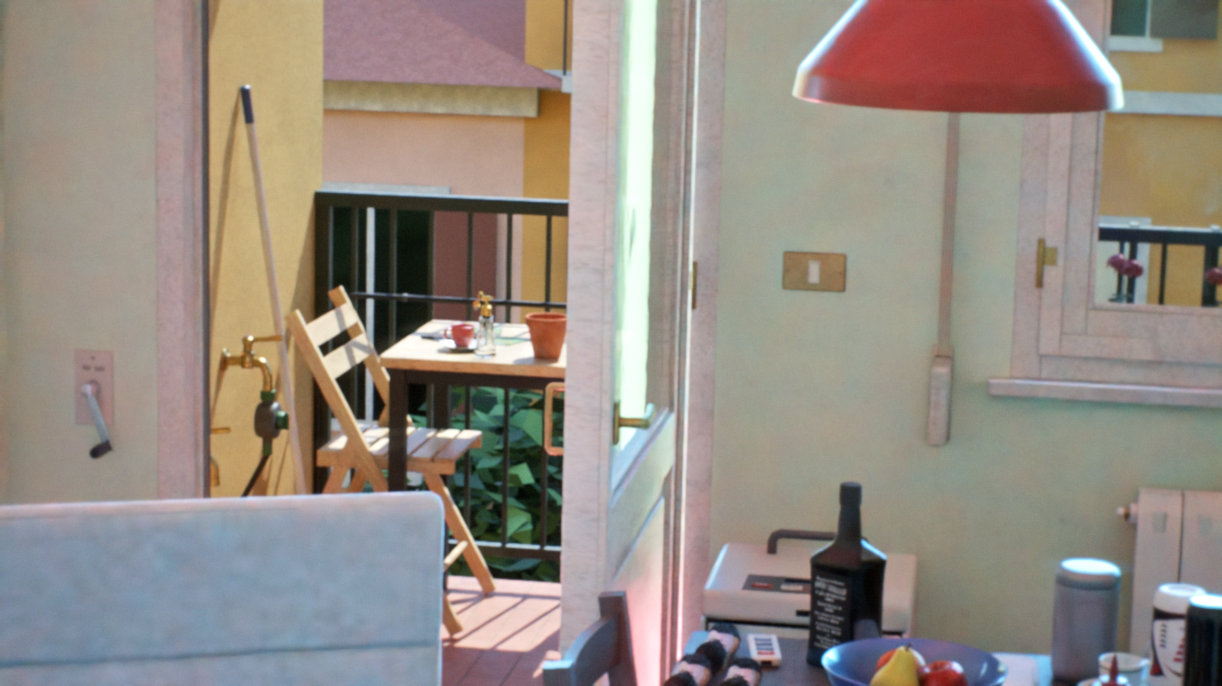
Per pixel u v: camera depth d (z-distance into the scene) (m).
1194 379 4.646
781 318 4.755
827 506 4.801
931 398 4.584
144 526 2.148
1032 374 4.694
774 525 4.824
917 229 4.684
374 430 6.618
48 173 4.950
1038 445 4.714
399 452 6.236
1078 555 4.736
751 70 4.687
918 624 4.810
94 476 5.040
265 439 6.035
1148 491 4.620
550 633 6.410
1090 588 3.582
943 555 4.779
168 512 2.155
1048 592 4.757
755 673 3.528
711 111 4.712
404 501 2.206
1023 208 4.645
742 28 4.676
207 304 5.173
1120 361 4.663
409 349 6.282
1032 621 4.772
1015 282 4.671
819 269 4.721
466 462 6.785
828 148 4.687
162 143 4.901
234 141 6.025
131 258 4.951
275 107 6.335
